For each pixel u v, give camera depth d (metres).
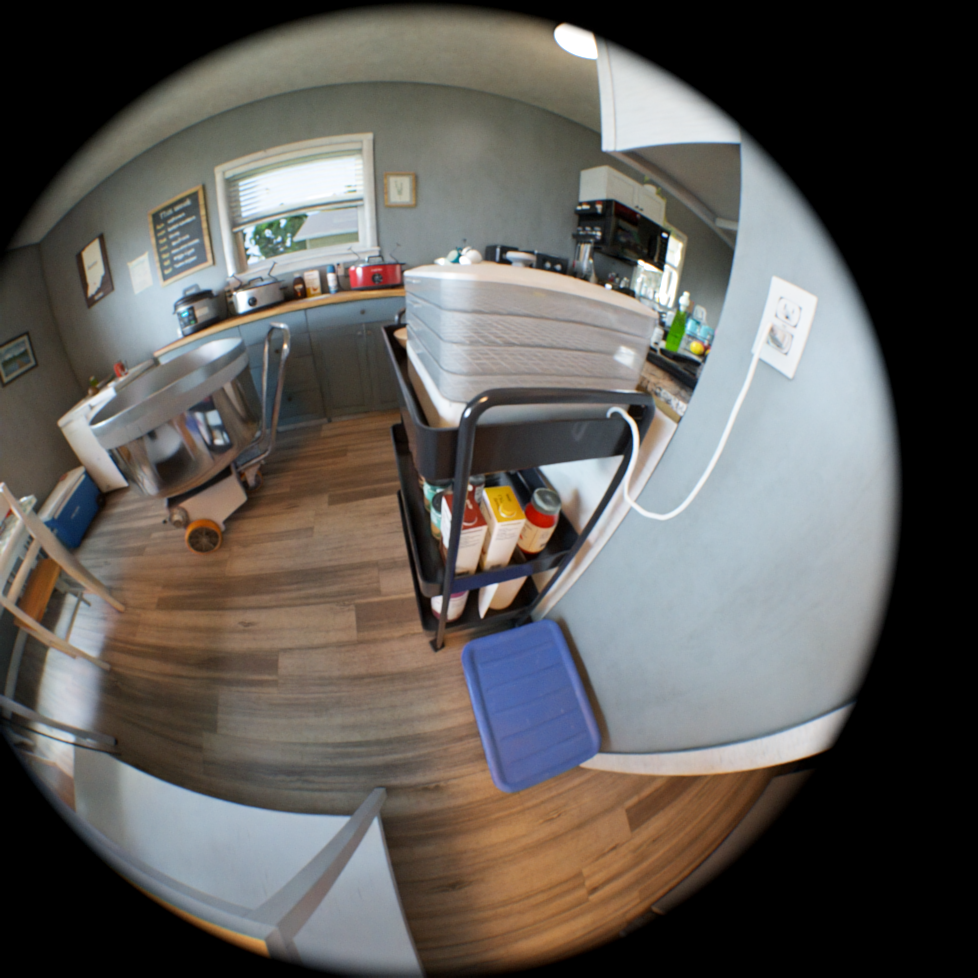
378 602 1.037
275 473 1.610
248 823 0.291
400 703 0.763
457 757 0.625
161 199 0.662
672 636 0.341
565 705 0.541
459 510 0.361
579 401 0.272
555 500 0.575
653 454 0.390
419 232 1.430
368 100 0.601
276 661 0.840
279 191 1.027
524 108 0.653
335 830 0.329
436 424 0.363
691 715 0.247
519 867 0.303
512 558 0.659
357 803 0.504
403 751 0.644
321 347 1.543
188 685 0.699
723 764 0.125
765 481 0.178
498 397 0.255
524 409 0.324
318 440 1.852
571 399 0.268
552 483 0.756
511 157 1.009
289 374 1.611
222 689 0.724
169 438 0.723
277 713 0.700
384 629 0.957
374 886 0.211
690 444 0.305
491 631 0.941
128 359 1.379
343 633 0.941
